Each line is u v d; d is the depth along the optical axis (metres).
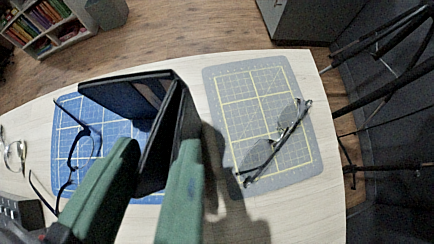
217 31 1.122
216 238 0.181
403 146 0.571
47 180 0.192
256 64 0.228
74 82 1.052
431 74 0.341
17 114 0.219
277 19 0.860
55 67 1.098
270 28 0.991
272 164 0.198
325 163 0.200
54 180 0.189
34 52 1.009
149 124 0.209
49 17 0.766
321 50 1.098
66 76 1.068
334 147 0.204
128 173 0.094
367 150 0.861
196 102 0.218
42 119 0.215
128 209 0.188
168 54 1.080
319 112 0.215
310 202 0.189
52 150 0.200
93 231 0.052
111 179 0.071
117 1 0.960
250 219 0.186
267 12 0.968
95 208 0.055
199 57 0.234
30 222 0.142
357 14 0.715
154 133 0.100
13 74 1.132
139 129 0.208
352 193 0.865
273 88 0.220
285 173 0.195
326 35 0.957
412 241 0.265
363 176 0.887
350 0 0.614
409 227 0.349
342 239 0.174
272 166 0.197
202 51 1.082
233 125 0.209
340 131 0.959
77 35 1.086
